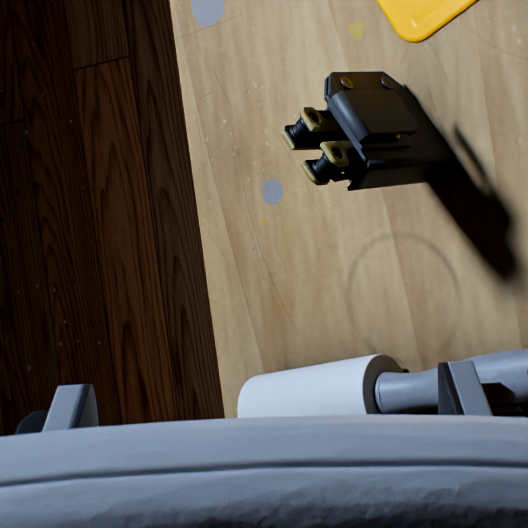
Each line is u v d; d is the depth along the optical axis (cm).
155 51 208.0
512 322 78.3
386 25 81.5
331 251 85.8
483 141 78.2
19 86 227.9
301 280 87.5
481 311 79.5
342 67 83.8
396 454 6.8
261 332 90.1
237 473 6.7
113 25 212.9
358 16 82.7
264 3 87.0
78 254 223.4
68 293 225.9
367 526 6.3
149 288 214.2
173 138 207.6
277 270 88.7
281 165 87.5
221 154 90.6
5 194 233.0
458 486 6.5
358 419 7.3
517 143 76.9
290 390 83.1
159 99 208.6
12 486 6.8
